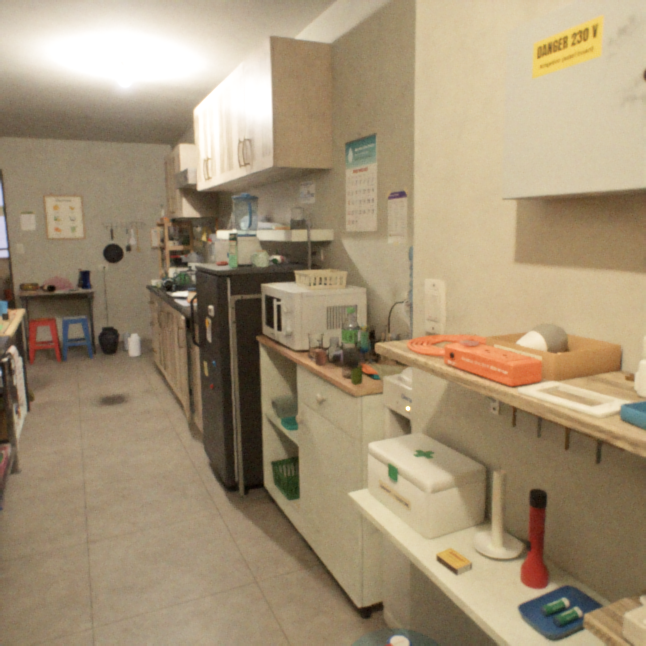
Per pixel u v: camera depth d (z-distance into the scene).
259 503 2.837
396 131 2.267
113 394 4.778
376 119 2.403
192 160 4.856
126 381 5.190
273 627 1.951
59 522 2.679
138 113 5.106
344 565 2.018
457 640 1.285
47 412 4.325
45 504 2.859
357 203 2.611
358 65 2.510
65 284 6.708
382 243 2.437
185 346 3.642
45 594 2.146
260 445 2.901
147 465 3.318
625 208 0.816
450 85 1.157
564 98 0.785
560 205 0.923
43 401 4.610
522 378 0.758
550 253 0.950
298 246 3.337
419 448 1.218
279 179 3.387
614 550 0.878
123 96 4.458
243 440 2.858
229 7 2.710
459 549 1.043
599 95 0.734
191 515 2.727
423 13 1.223
